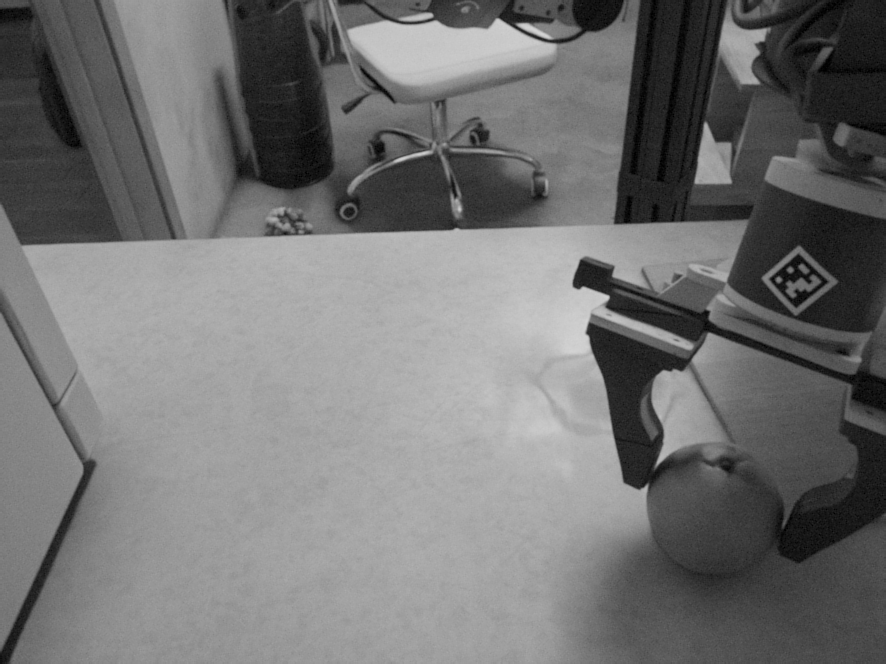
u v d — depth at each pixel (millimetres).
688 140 761
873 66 245
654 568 343
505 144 2609
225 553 359
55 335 358
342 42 1967
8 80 3248
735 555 316
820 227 263
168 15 1956
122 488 391
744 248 291
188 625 332
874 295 269
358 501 378
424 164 2524
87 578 352
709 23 688
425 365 452
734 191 1902
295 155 2373
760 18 320
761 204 284
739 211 2226
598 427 409
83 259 554
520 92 2934
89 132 1735
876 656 309
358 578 346
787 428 397
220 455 405
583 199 2314
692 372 438
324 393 438
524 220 2237
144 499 385
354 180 2233
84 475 399
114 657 322
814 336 274
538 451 398
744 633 318
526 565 347
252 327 486
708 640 317
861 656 309
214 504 381
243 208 2356
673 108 740
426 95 1851
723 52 1854
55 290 526
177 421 426
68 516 379
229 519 373
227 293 515
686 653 313
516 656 315
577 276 332
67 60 1617
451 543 358
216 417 427
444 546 357
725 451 325
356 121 2797
